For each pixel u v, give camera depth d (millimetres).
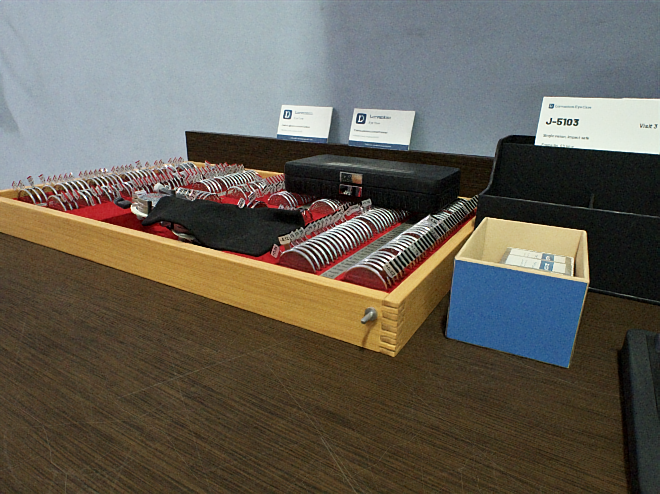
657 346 272
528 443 227
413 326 320
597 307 372
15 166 1128
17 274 410
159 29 766
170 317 341
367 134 618
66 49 901
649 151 427
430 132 587
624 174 421
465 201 535
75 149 982
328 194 510
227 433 229
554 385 272
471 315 306
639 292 381
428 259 356
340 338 314
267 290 336
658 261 368
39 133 1033
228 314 347
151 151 863
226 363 286
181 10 731
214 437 226
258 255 381
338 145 637
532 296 284
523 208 408
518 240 387
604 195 434
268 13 655
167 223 455
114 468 206
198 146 771
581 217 387
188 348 301
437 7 540
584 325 343
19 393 254
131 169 674
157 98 815
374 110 614
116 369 278
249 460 213
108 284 394
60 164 1027
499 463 214
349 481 202
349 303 301
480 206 427
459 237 411
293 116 675
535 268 335
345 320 307
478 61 535
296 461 213
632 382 247
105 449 217
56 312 344
